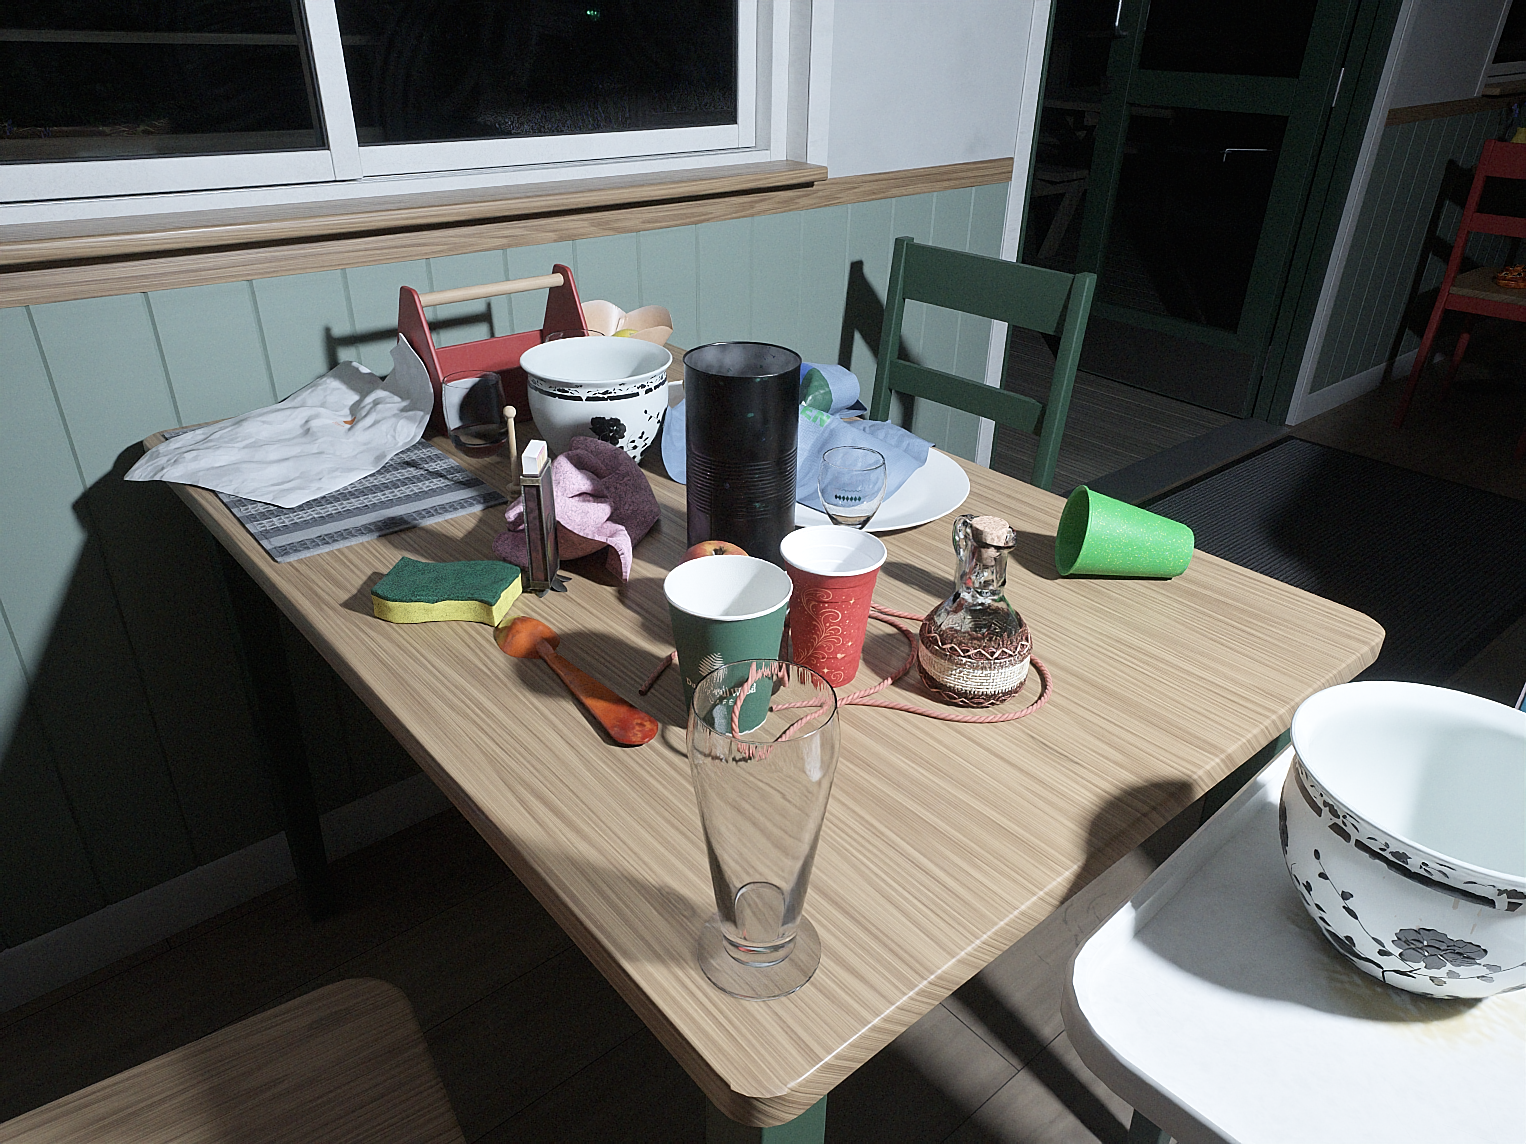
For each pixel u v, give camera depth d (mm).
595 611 920
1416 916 532
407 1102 836
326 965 1515
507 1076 1366
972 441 2402
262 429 1252
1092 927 1604
